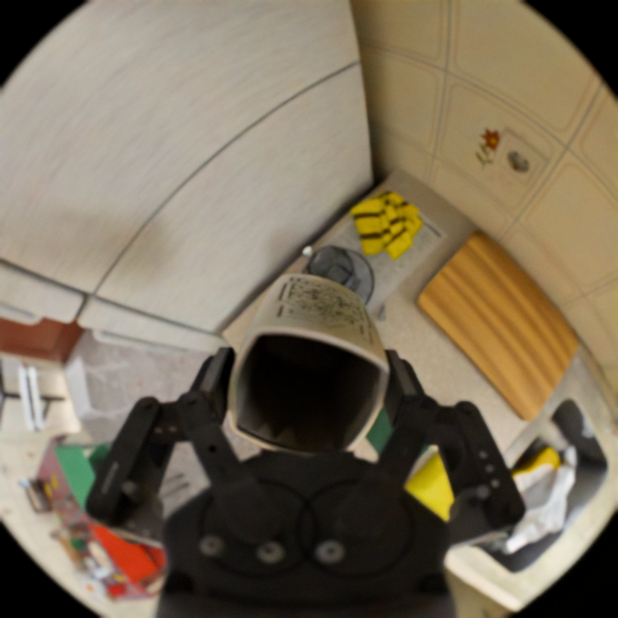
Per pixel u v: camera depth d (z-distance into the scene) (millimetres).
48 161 137
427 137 404
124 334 380
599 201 178
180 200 297
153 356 1653
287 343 221
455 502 62
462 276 450
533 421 357
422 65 265
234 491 57
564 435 416
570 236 268
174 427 92
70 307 262
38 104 90
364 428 117
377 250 507
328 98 316
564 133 166
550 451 340
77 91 113
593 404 310
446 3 135
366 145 462
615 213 159
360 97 348
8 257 151
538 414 357
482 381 412
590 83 80
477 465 66
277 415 151
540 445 444
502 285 425
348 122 382
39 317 245
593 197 184
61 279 229
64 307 254
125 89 147
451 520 55
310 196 477
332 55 252
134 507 55
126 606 569
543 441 444
